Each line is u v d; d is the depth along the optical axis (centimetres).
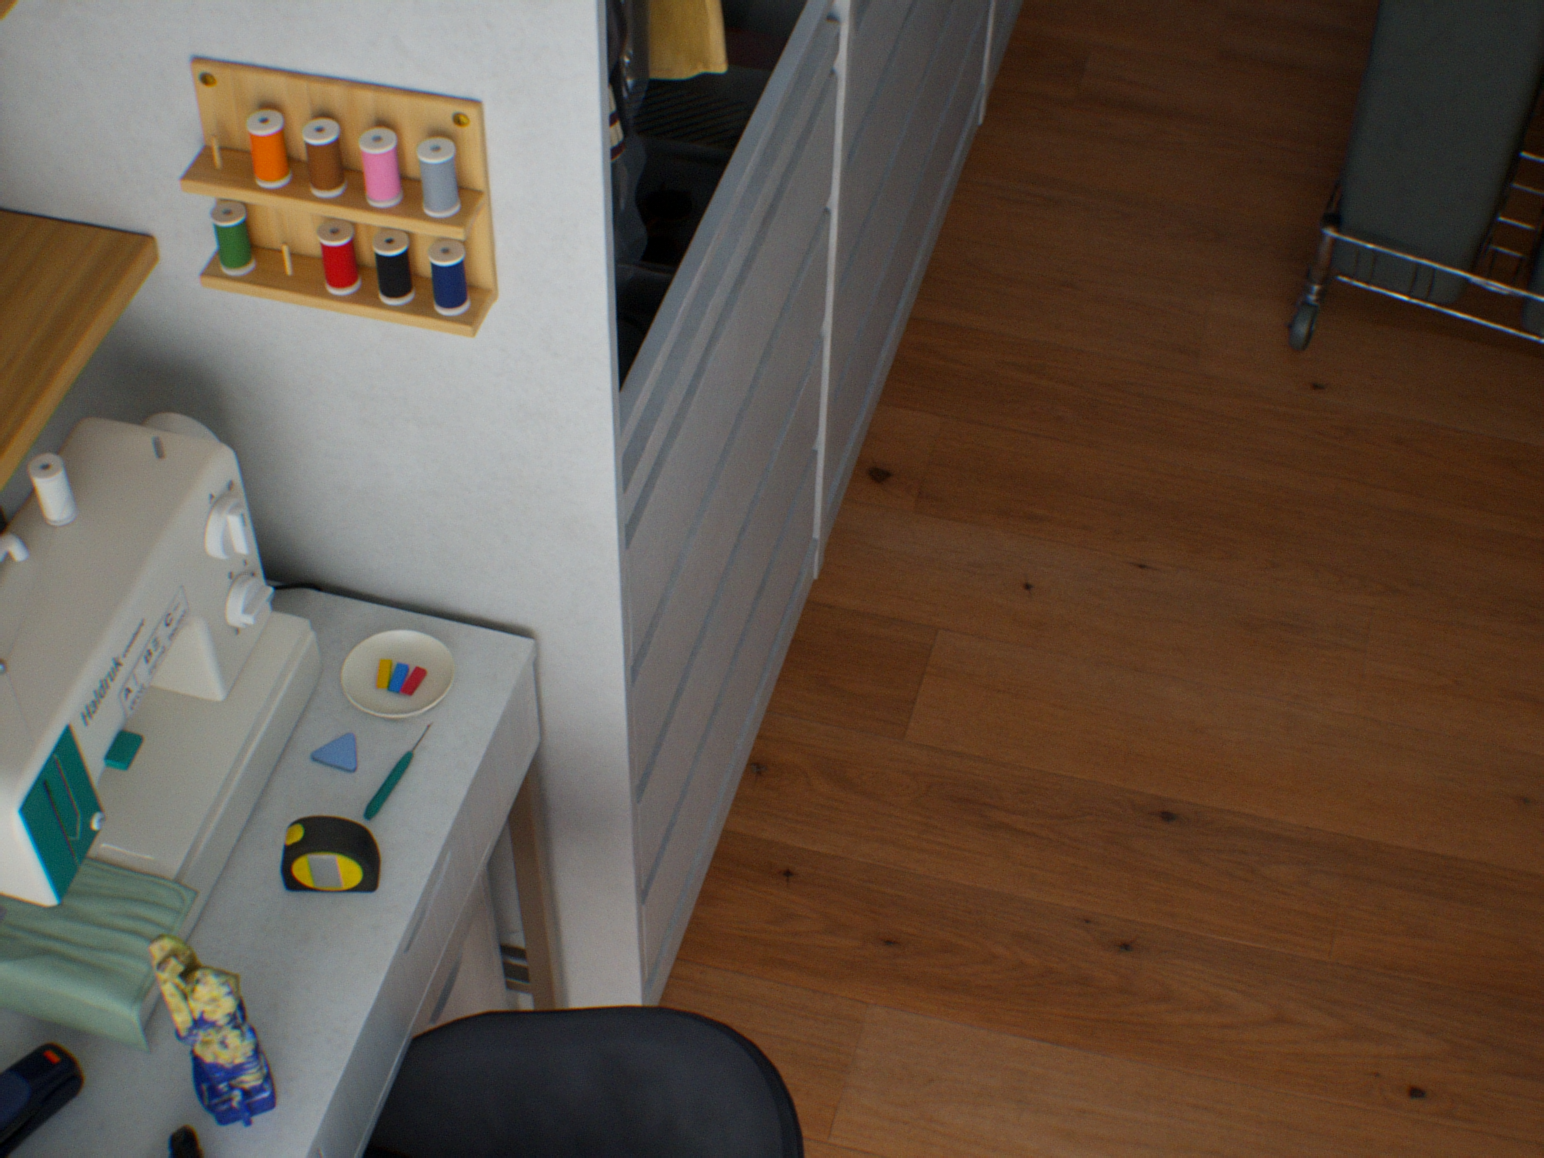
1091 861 271.1
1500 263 343.4
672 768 232.6
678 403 196.3
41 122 164.0
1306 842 273.3
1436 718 285.9
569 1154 186.1
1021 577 299.8
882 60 257.4
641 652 208.0
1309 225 347.5
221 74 154.7
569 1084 178.6
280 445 186.2
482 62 149.4
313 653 187.9
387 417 179.9
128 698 161.0
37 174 168.5
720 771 262.0
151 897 167.6
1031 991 259.3
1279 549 304.0
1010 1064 253.1
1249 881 269.5
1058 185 351.8
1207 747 282.4
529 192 157.4
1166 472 312.6
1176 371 325.6
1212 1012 257.8
